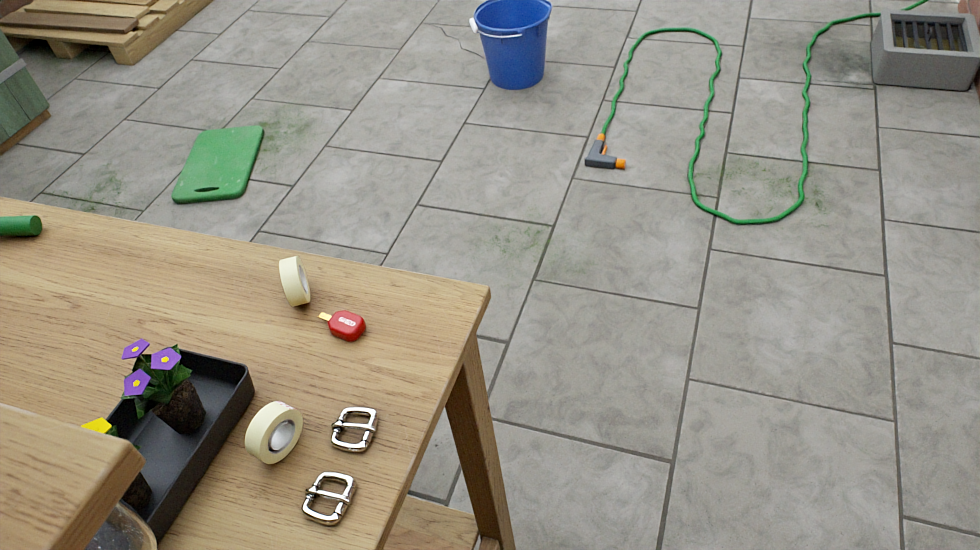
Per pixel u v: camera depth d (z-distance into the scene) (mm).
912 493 1448
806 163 2172
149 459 678
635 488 1514
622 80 2593
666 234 2037
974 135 2211
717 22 2846
